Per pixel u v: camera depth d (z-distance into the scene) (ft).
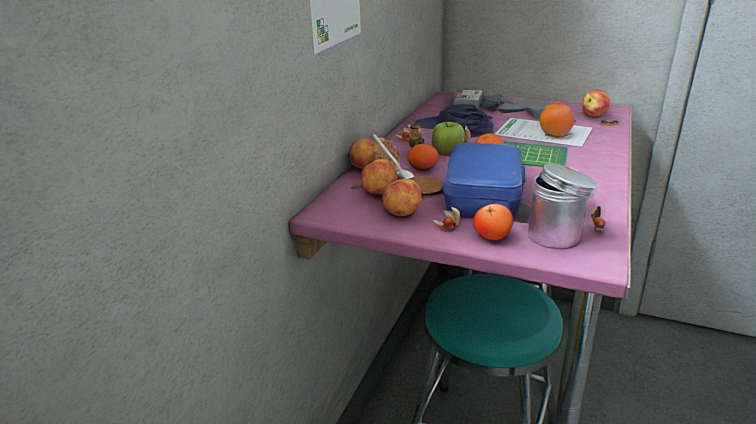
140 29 2.058
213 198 2.606
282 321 3.421
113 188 2.051
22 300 1.784
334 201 3.495
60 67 1.783
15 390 1.811
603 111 4.758
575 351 2.949
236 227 2.814
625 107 5.076
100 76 1.927
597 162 3.931
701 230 5.541
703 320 5.924
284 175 3.177
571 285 2.719
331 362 4.255
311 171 3.477
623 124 4.652
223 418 2.973
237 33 2.588
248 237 2.929
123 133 2.056
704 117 5.108
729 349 5.664
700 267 5.699
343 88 3.724
